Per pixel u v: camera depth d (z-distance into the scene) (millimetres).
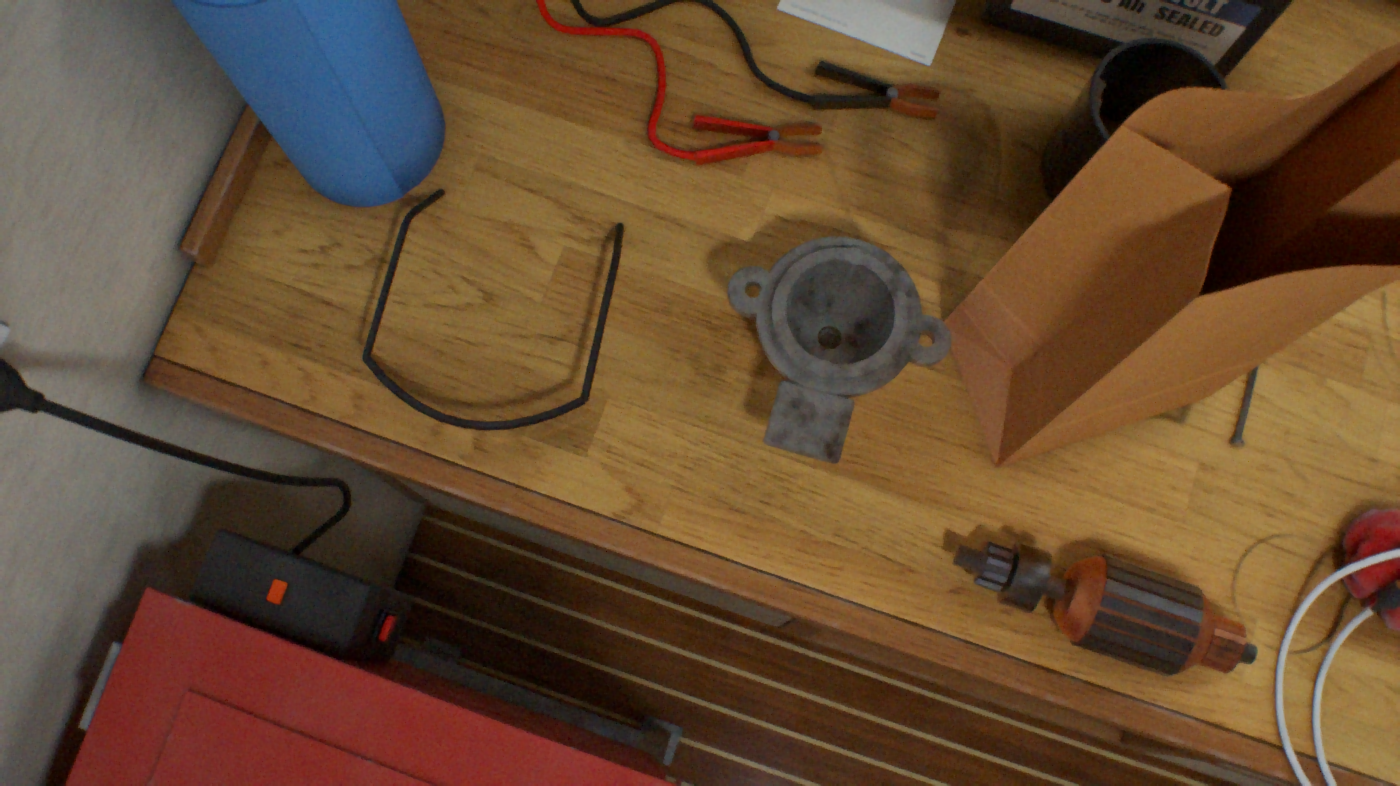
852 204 852
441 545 1692
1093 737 1560
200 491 976
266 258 836
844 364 747
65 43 624
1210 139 556
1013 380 772
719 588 799
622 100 866
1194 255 511
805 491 808
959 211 853
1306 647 791
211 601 824
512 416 815
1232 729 780
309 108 695
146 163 741
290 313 828
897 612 792
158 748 766
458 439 811
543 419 768
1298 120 591
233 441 1008
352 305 830
